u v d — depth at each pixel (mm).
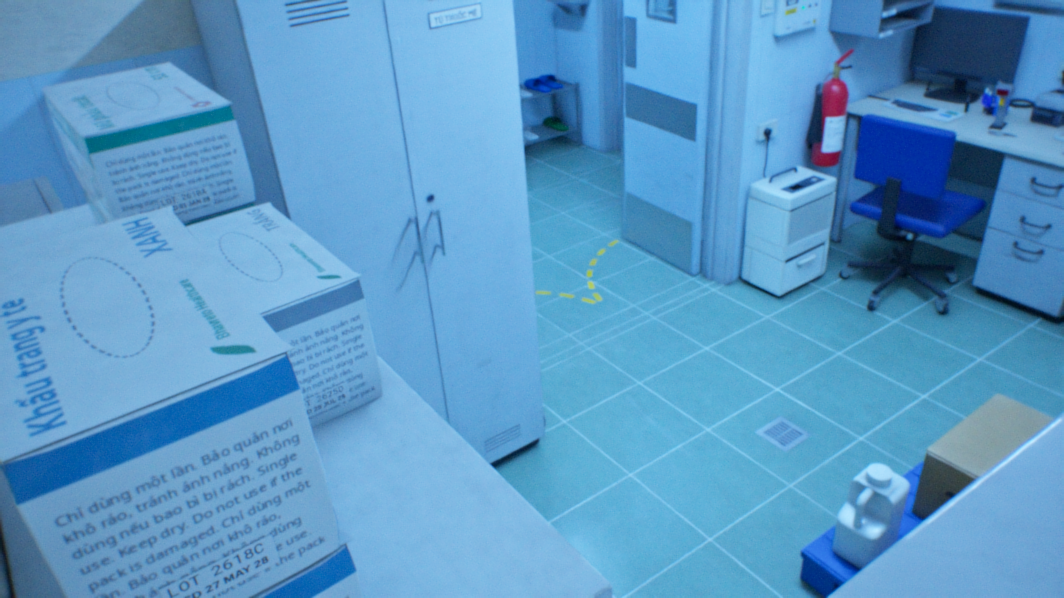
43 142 2136
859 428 3139
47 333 327
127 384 293
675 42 3746
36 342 322
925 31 4034
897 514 2369
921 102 4029
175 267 370
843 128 3918
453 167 2399
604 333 3814
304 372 574
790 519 2768
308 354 570
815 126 3865
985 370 3399
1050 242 3507
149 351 311
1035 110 3670
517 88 2420
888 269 3946
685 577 2589
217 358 304
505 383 2886
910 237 3819
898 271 3871
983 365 3428
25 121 2095
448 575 476
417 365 2618
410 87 2216
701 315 3894
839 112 3854
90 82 781
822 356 3552
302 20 1980
